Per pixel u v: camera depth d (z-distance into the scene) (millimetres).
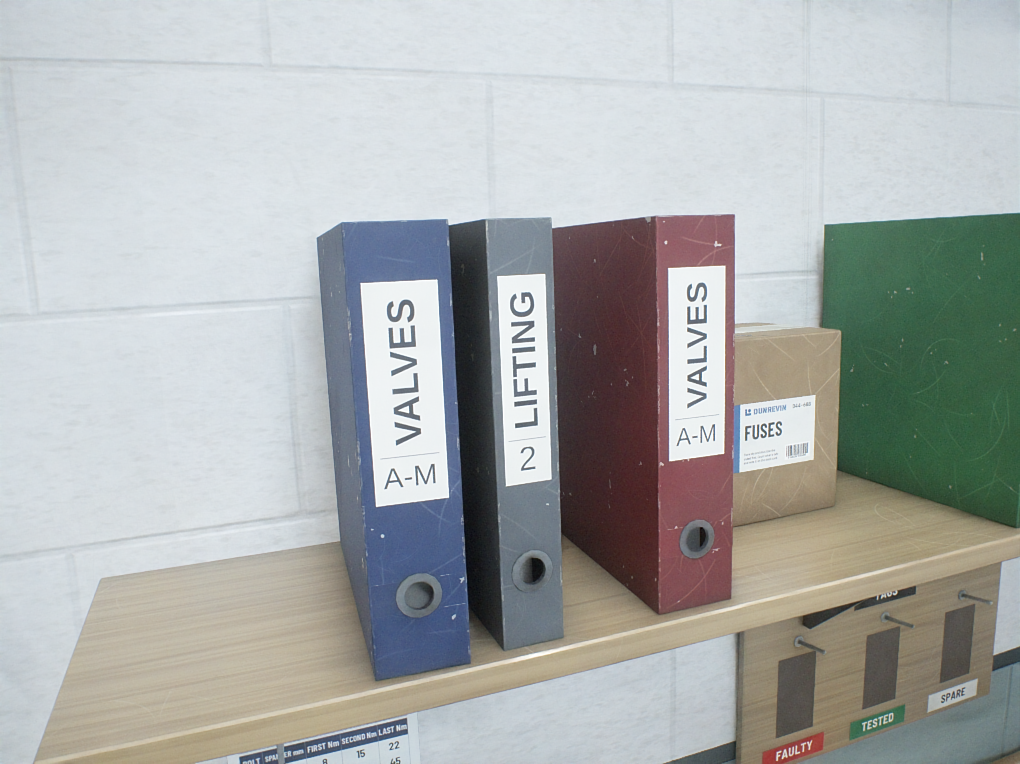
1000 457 774
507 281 531
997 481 779
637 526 641
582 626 606
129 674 554
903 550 725
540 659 568
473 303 559
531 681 568
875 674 1114
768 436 805
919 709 1162
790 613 650
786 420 811
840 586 667
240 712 503
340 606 657
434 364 515
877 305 906
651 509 615
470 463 603
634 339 617
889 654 1118
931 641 1149
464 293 576
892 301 885
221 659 573
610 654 590
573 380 743
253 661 569
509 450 549
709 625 620
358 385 502
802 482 832
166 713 503
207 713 502
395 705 531
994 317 766
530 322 541
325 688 529
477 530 603
